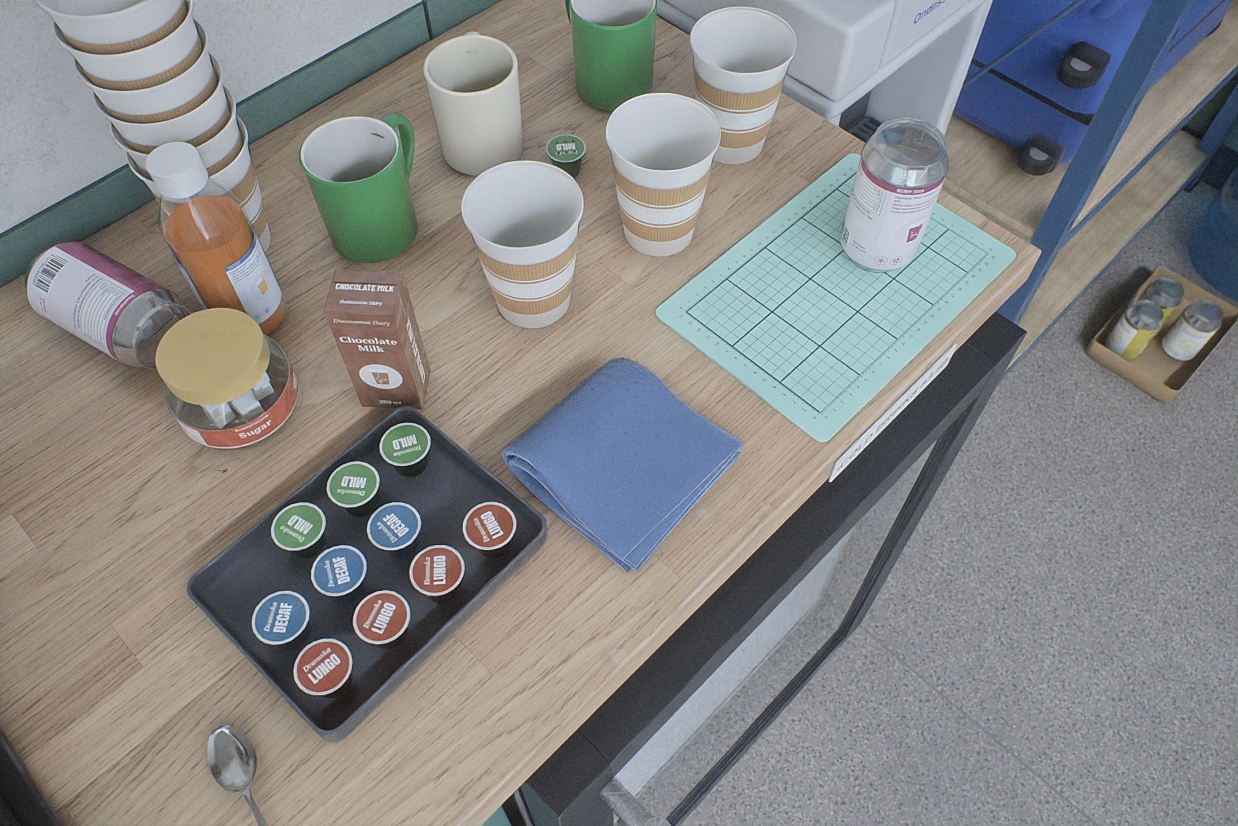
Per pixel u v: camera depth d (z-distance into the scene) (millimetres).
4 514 707
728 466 725
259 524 680
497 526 669
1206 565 1678
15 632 660
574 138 883
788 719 1532
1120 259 2054
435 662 650
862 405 759
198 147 713
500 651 654
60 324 759
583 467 690
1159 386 1836
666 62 985
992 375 888
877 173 745
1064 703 1548
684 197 778
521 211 781
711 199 882
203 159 727
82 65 659
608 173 899
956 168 1431
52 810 588
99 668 646
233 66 860
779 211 871
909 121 760
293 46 892
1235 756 1505
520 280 737
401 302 677
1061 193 1295
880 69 1008
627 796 709
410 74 973
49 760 615
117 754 617
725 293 819
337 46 927
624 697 702
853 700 1549
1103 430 1824
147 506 711
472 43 860
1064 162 1401
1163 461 1789
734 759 1340
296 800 602
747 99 832
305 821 596
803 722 1530
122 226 860
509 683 642
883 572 1263
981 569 1671
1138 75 1124
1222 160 2116
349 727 612
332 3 894
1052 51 1296
